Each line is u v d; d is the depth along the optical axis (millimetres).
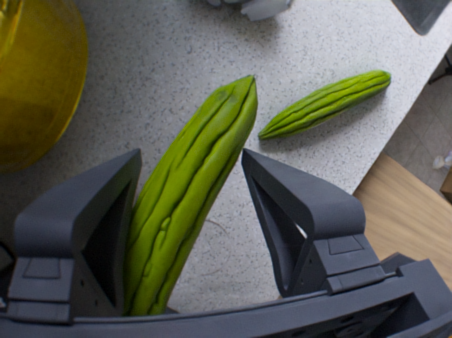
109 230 87
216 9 256
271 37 288
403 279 81
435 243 519
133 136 238
